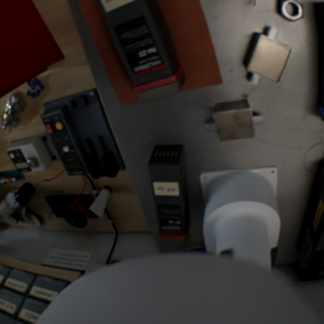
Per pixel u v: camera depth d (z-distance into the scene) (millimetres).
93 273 58
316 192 355
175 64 270
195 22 262
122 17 224
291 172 366
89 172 587
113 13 223
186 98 337
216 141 367
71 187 710
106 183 667
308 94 285
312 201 375
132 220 737
